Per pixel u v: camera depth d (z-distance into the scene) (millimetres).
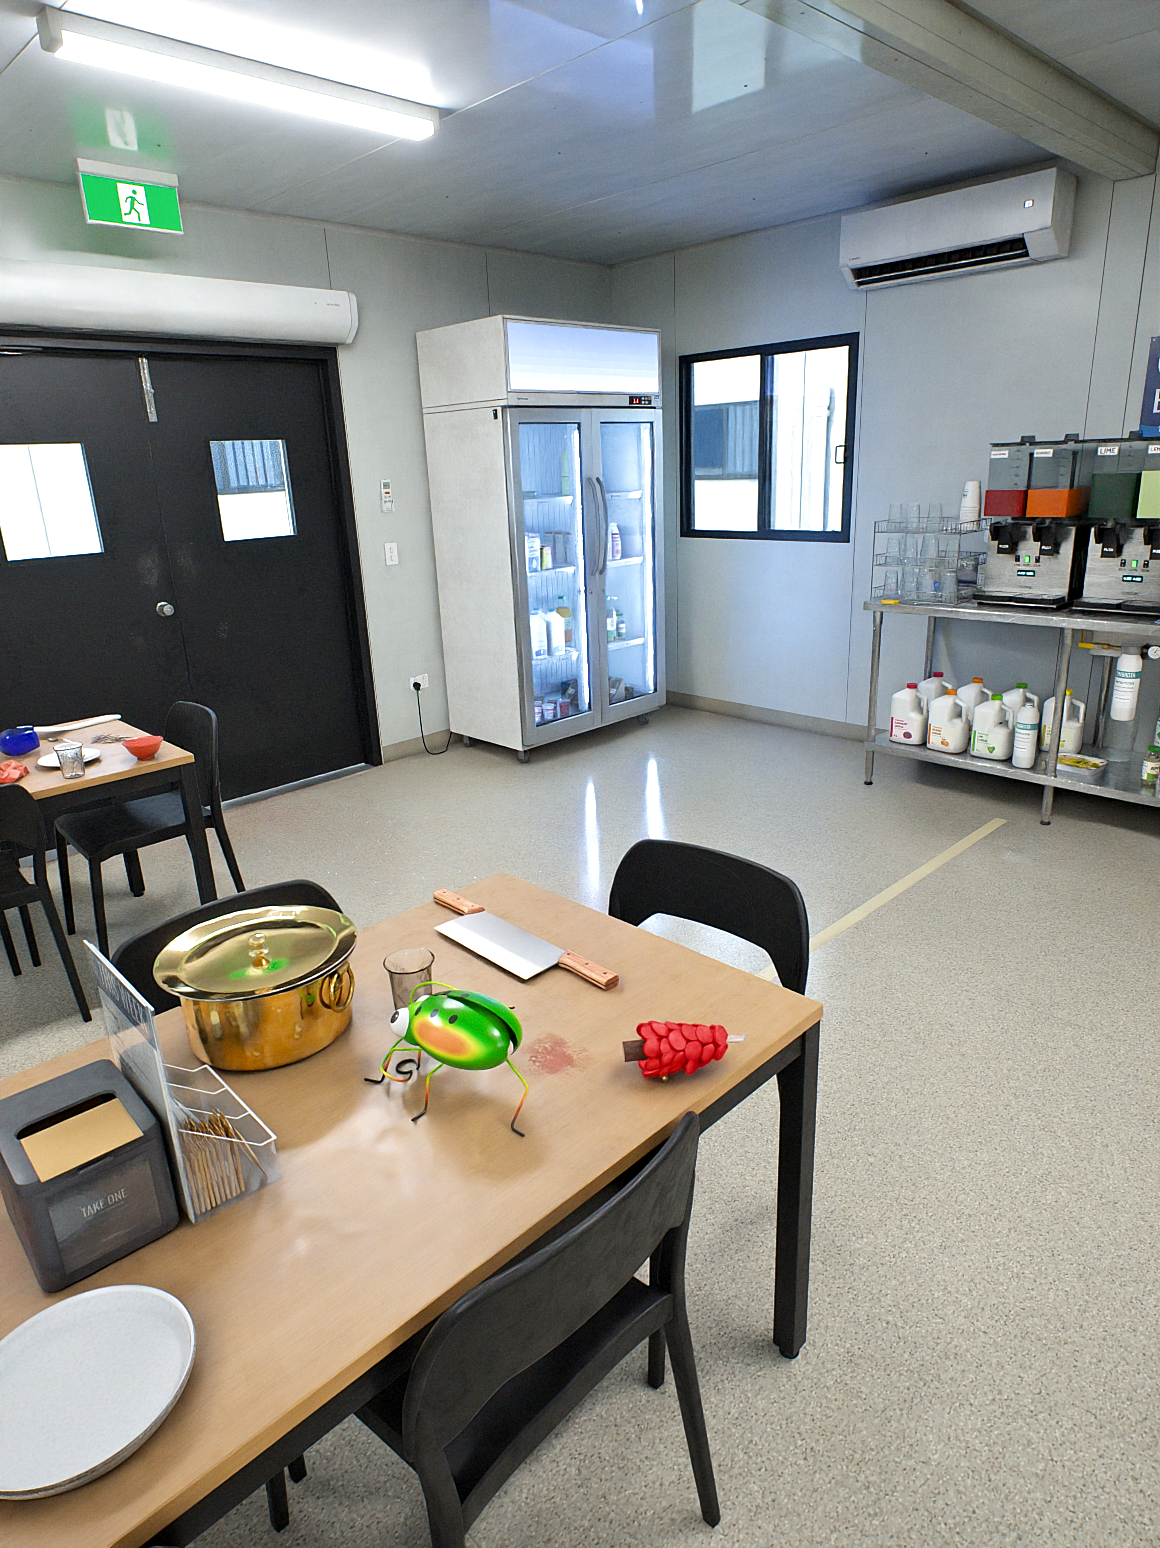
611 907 2117
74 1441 875
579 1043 1450
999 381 4370
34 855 2769
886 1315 1820
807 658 5476
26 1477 845
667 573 6065
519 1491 1536
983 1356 1730
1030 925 3258
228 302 4082
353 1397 972
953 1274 1903
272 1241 1101
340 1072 1405
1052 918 3299
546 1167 1198
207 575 4511
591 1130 1261
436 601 5373
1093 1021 2708
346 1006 1471
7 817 2657
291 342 4480
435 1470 1025
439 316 5027
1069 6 2590
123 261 3940
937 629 4876
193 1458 862
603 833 4214
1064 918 3296
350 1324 990
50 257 3758
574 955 1665
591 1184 1175
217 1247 1096
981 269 4245
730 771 4962
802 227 4859
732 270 5204
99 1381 932
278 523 8478
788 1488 1524
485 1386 1016
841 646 5298
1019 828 4076
